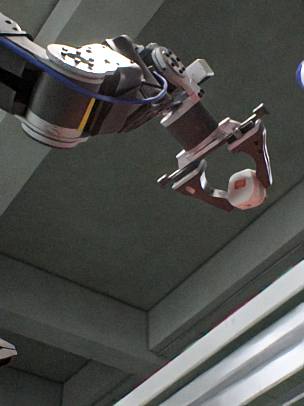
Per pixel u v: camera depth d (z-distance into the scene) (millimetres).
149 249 5893
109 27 3575
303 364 354
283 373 364
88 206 5461
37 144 4171
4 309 5481
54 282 6048
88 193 5349
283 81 4592
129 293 6372
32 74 567
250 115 4805
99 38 3623
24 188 5286
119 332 6161
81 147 4984
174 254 5955
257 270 5383
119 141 4951
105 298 6344
